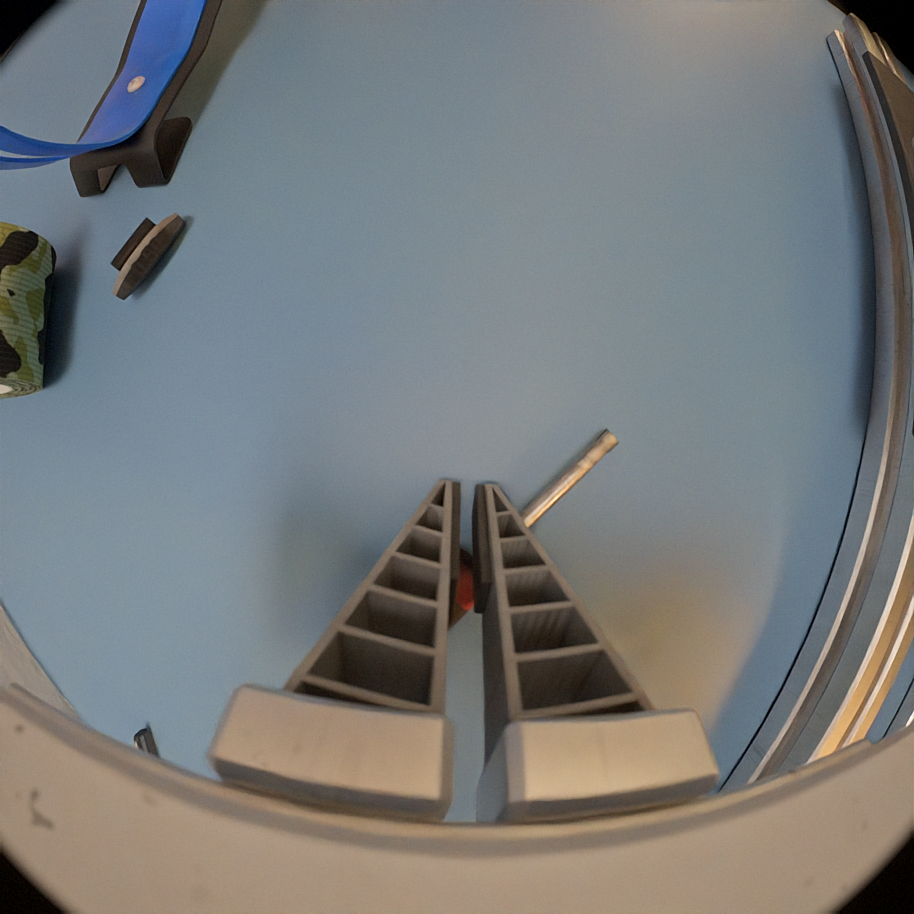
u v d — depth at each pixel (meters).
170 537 0.108
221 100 0.102
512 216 0.102
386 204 0.103
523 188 0.102
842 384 0.101
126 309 0.106
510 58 0.099
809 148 0.097
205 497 0.107
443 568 0.068
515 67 0.099
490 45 0.099
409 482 0.106
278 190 0.103
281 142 0.102
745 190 0.099
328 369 0.105
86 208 0.105
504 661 0.051
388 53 0.100
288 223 0.104
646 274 0.102
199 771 0.113
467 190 0.102
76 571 0.110
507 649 0.053
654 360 0.103
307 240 0.104
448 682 0.108
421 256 0.103
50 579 0.111
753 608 0.105
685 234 0.101
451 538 0.079
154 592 0.109
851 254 0.098
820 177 0.097
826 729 0.077
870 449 0.097
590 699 0.056
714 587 0.105
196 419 0.107
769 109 0.096
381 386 0.105
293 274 0.104
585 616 0.060
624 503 0.105
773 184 0.099
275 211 0.104
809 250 0.099
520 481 0.105
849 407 0.101
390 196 0.103
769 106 0.096
